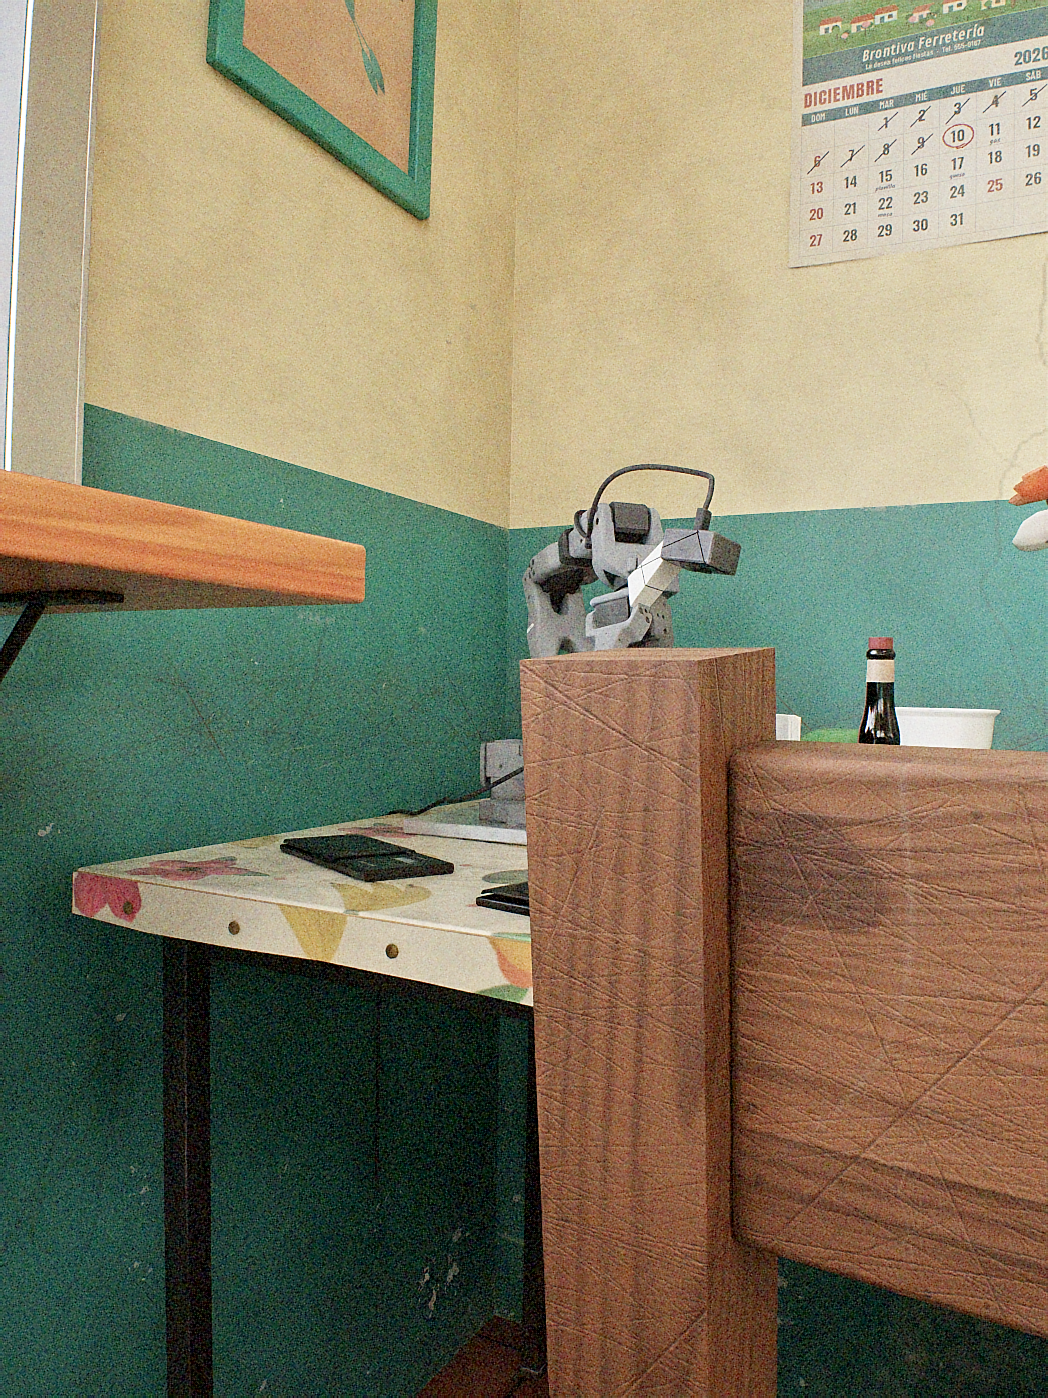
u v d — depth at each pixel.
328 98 1.006
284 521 0.978
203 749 0.893
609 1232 0.180
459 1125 1.294
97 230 0.775
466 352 1.262
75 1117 0.779
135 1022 0.831
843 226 1.154
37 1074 0.749
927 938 0.151
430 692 1.211
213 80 0.874
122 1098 0.820
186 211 0.854
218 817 0.911
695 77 1.240
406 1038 1.183
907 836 0.151
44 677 0.749
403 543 1.154
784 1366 1.192
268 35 0.926
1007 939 0.144
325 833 0.903
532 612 0.931
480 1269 1.350
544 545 1.345
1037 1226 0.146
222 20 0.859
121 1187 0.819
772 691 0.185
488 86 1.290
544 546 1.345
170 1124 0.724
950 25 1.094
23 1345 0.736
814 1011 0.162
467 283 1.259
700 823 0.161
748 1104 0.171
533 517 1.353
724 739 0.168
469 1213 1.321
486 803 0.915
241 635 0.931
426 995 0.623
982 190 1.081
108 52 0.775
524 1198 1.363
